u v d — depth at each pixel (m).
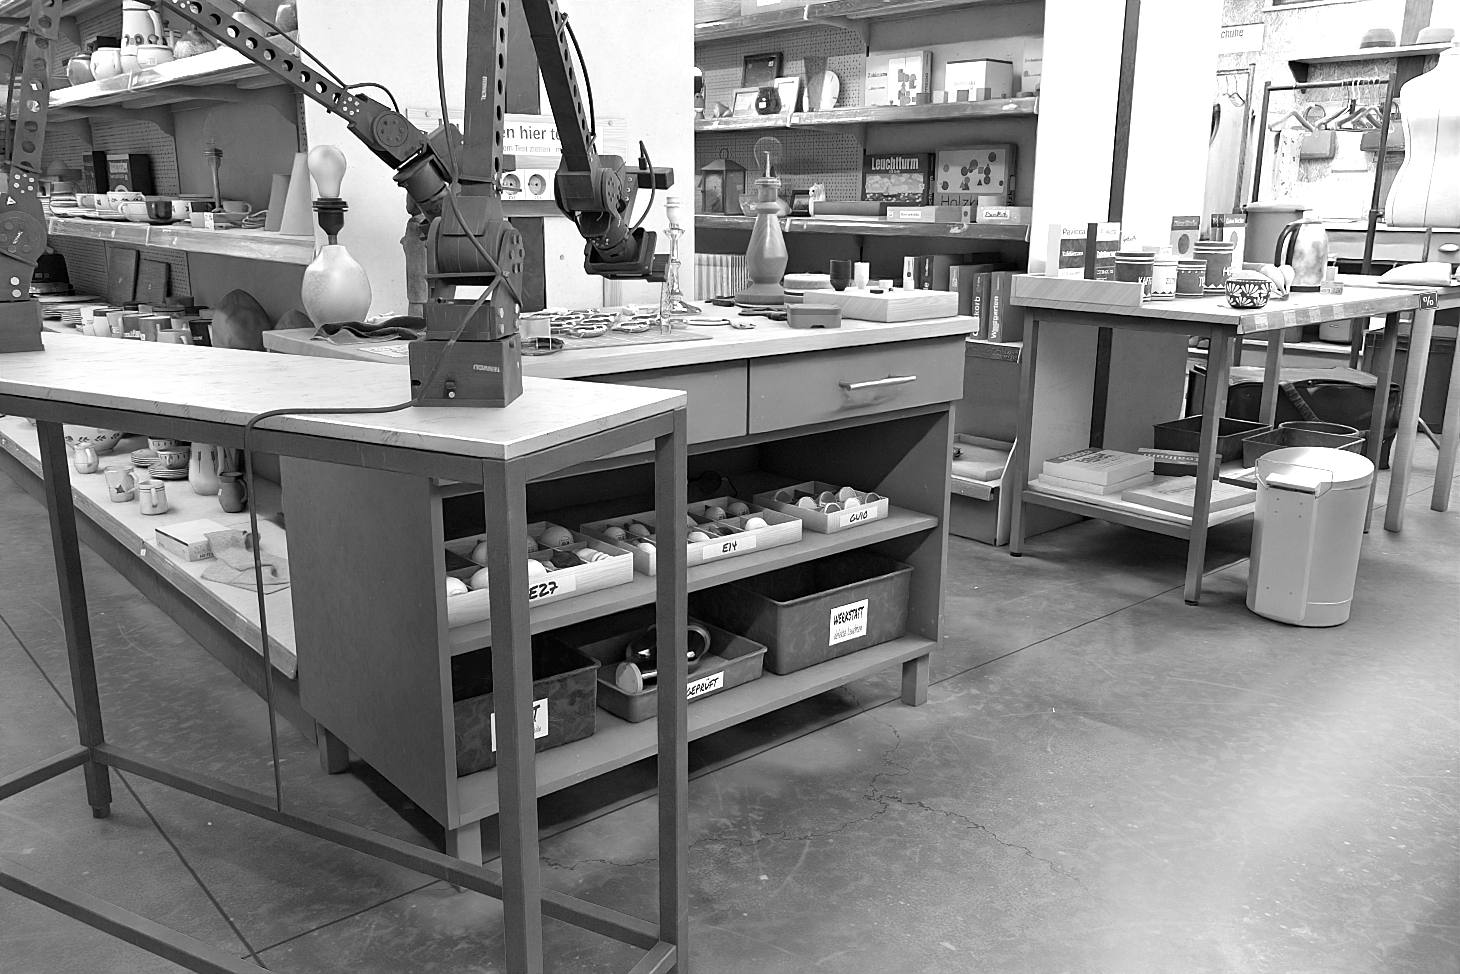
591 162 1.607
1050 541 3.614
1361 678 2.602
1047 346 3.523
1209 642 2.806
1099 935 1.695
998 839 1.945
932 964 1.629
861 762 2.205
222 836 1.943
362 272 1.936
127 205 3.087
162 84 2.560
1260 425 3.855
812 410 2.032
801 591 2.647
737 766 2.187
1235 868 1.866
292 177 2.377
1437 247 6.097
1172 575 3.297
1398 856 1.902
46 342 1.694
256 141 3.207
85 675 1.936
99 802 1.986
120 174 3.970
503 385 1.199
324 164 1.873
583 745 1.963
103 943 1.666
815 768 2.181
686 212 2.561
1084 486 3.330
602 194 1.643
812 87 4.421
